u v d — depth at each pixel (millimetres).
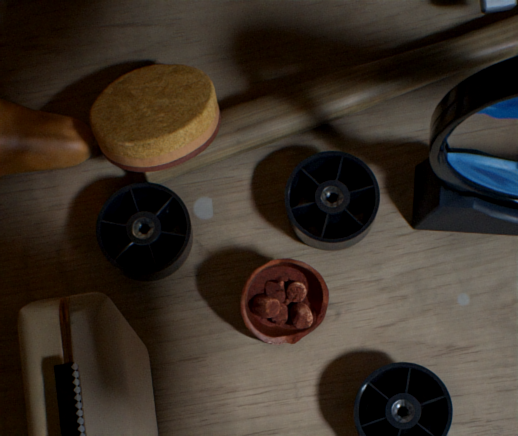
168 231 626
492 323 616
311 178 606
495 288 619
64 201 634
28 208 634
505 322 616
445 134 512
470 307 618
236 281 624
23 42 649
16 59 648
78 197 634
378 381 607
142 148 579
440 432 593
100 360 503
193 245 628
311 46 643
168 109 591
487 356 613
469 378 612
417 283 621
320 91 614
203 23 648
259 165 634
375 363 615
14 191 636
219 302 623
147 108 595
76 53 647
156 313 623
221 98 640
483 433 607
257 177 633
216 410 614
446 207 590
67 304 510
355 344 617
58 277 628
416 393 608
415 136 633
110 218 620
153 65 621
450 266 622
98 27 649
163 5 650
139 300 624
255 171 633
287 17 646
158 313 623
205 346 619
